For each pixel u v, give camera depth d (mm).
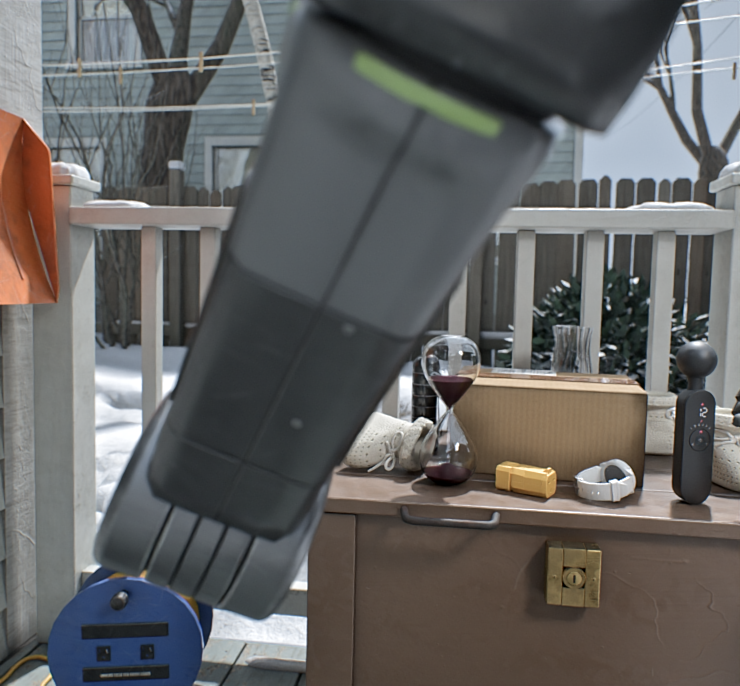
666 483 897
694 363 789
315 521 295
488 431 917
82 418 1386
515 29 146
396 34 148
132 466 281
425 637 816
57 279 1283
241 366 227
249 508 272
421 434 953
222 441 251
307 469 254
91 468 1427
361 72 159
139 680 1086
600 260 1218
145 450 283
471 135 164
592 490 812
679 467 807
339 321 209
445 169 171
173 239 5282
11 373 1338
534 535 790
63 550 1373
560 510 775
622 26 145
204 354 228
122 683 1084
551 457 899
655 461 1015
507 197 179
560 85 153
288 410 236
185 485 269
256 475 260
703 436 801
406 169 175
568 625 791
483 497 818
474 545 800
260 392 233
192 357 234
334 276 199
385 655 824
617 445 877
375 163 175
